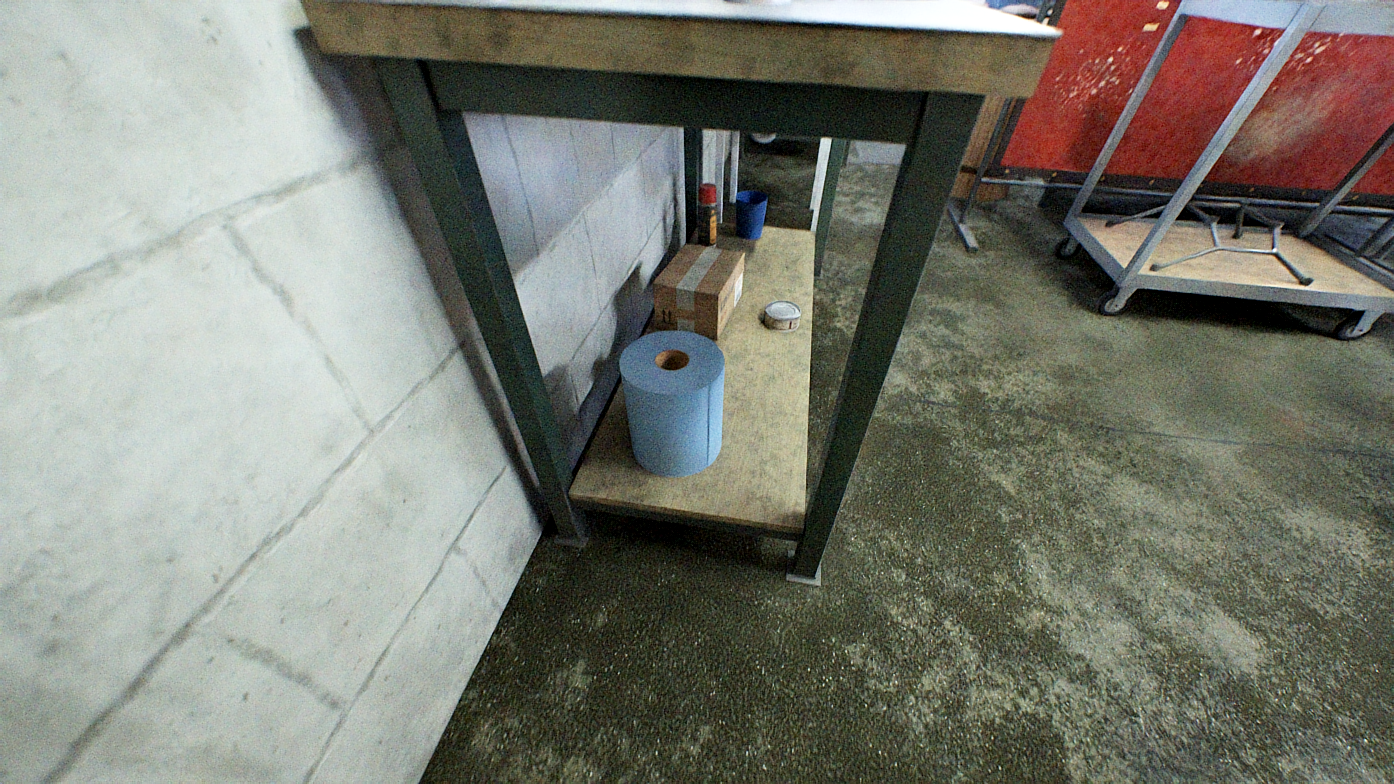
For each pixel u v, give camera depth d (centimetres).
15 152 27.2
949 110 39.3
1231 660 87.9
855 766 74.7
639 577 96.2
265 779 47.3
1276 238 157.3
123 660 35.0
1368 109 177.3
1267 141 188.2
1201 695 83.5
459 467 71.5
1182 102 183.7
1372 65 169.2
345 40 40.4
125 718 35.6
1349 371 154.0
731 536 103.6
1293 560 103.4
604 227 115.1
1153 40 172.9
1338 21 112.5
